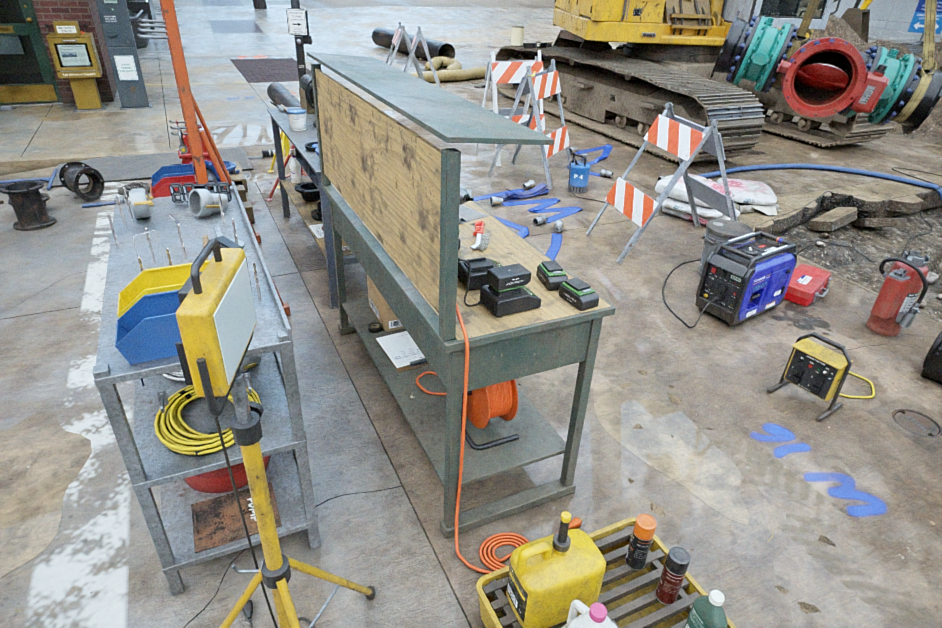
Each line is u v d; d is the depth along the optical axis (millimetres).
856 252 5003
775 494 2440
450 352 1789
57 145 6437
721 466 2567
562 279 2032
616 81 7635
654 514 2327
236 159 6172
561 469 2519
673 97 6845
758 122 6356
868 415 2909
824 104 4990
